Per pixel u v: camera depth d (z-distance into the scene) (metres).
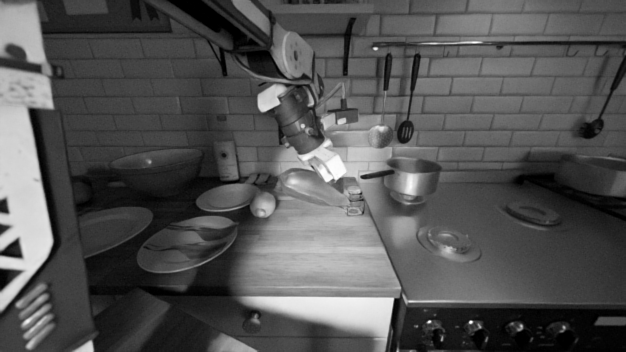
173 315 0.340
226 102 0.869
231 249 0.508
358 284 0.413
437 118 0.878
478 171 0.912
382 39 0.784
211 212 0.671
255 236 0.555
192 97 0.866
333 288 0.407
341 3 0.595
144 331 0.317
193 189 0.838
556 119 0.874
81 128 0.911
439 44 0.751
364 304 0.448
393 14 0.761
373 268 0.451
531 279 0.436
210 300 0.450
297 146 0.352
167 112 0.885
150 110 0.882
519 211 0.657
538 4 0.742
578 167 0.739
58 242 0.111
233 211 0.677
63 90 0.860
